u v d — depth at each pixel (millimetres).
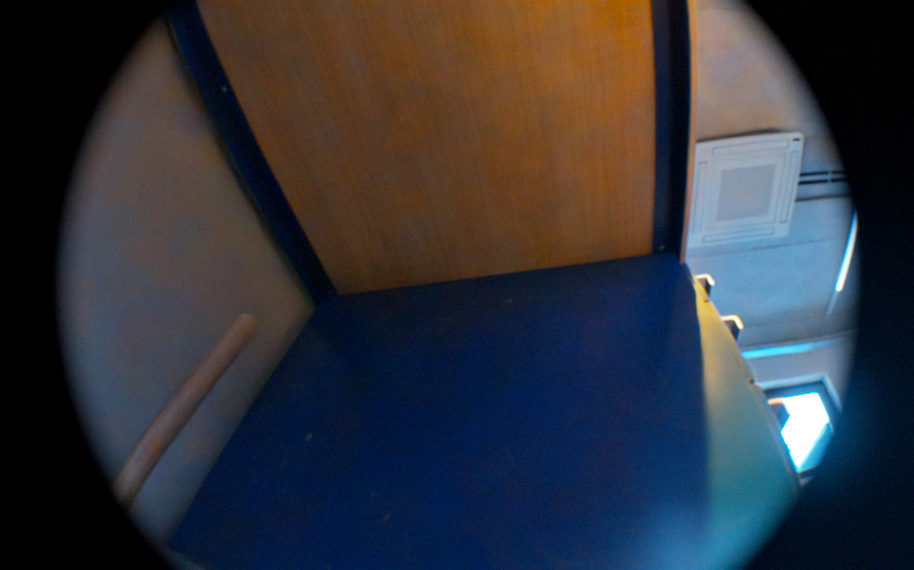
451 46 456
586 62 443
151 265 440
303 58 488
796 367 3557
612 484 299
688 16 358
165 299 455
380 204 617
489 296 571
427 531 307
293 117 544
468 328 521
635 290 493
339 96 516
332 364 534
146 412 405
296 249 693
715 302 3718
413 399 439
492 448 359
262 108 541
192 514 368
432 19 439
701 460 290
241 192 611
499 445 360
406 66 479
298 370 543
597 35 421
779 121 2550
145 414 403
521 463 338
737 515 244
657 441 317
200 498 385
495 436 370
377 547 304
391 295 651
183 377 467
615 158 512
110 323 377
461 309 562
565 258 626
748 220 2818
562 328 472
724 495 260
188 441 456
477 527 299
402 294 644
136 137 423
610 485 298
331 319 637
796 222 3022
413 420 413
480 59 461
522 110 493
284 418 466
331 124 544
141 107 428
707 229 2937
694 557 232
